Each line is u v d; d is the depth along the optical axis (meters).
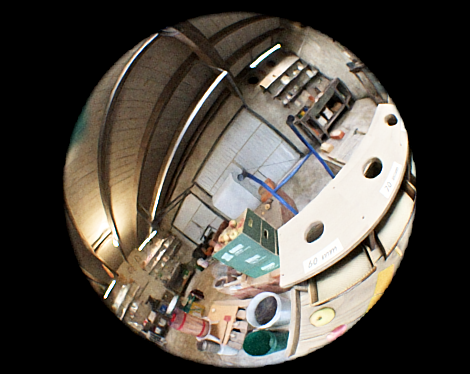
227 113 2.860
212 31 0.470
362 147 0.200
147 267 3.258
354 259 0.168
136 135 1.246
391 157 0.086
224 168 3.583
